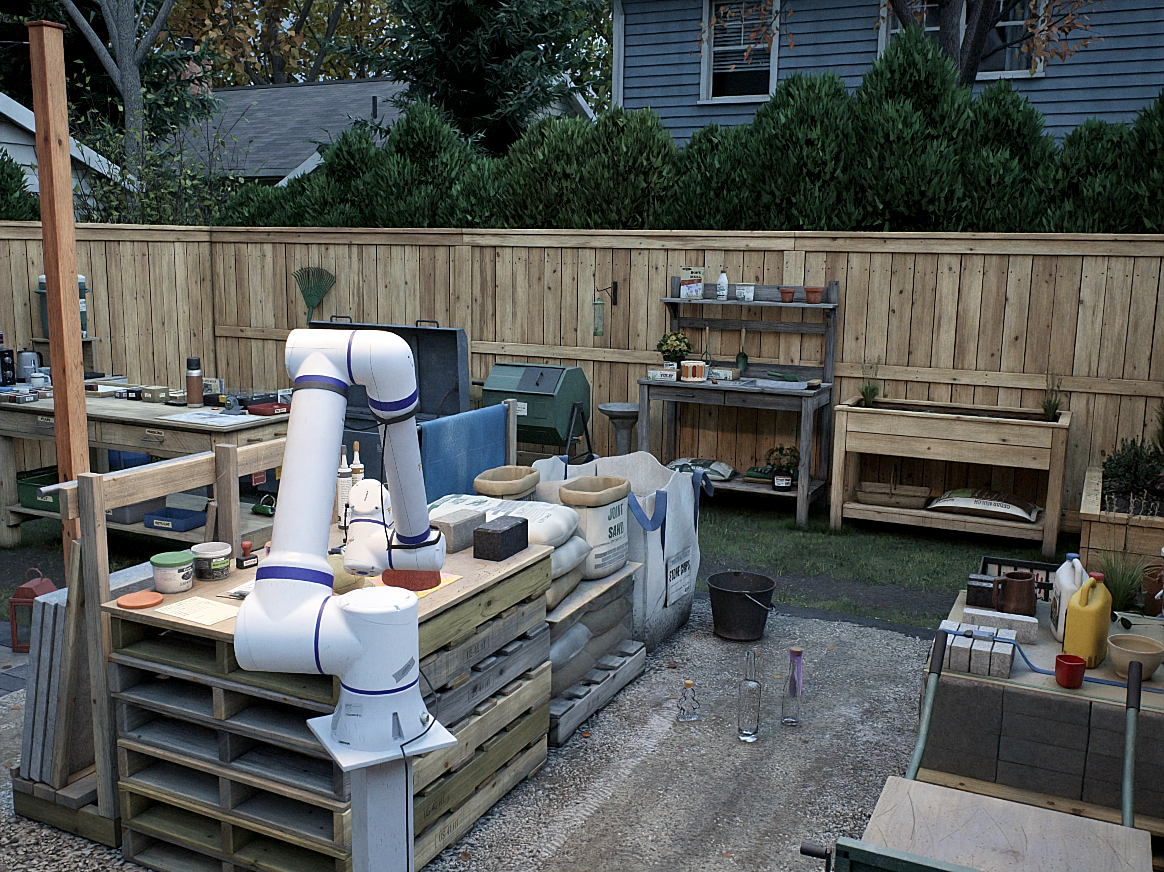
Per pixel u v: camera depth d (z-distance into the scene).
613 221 8.715
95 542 3.025
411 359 2.408
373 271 8.825
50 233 4.344
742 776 3.671
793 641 4.939
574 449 8.254
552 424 7.428
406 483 2.573
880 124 7.757
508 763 3.488
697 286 7.408
